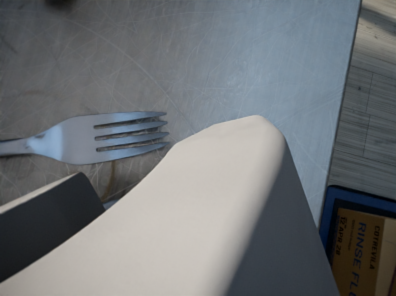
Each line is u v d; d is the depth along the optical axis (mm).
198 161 61
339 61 231
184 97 209
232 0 221
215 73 214
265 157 53
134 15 208
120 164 198
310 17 230
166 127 205
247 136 68
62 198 100
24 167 189
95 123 195
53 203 95
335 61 231
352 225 926
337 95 228
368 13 1280
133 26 207
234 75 216
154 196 52
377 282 790
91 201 117
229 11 220
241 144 63
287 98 222
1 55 192
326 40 231
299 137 221
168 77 208
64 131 191
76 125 193
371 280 808
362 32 1268
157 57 208
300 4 230
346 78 231
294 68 224
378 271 794
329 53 230
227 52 217
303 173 219
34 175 189
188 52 212
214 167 55
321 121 225
